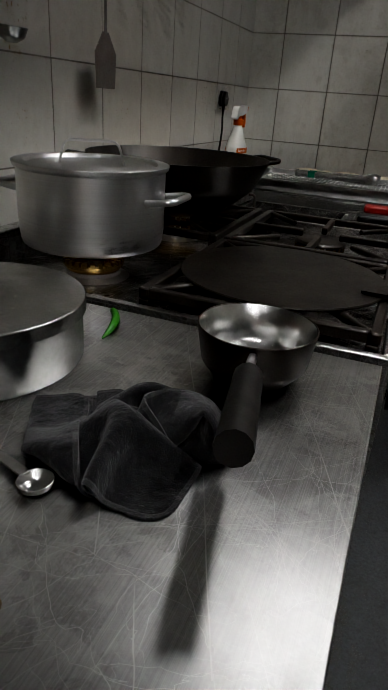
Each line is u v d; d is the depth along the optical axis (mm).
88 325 618
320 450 424
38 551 313
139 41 1372
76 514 342
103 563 308
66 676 248
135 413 380
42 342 463
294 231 1087
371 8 1994
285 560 319
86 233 762
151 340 592
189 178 972
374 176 1912
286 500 367
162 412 402
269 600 293
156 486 365
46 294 512
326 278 767
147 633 270
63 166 787
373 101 2104
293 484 383
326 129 2205
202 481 380
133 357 551
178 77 1624
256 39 2176
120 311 664
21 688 241
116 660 256
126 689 244
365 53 2054
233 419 282
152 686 246
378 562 1501
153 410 405
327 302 673
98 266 852
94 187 737
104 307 673
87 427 390
